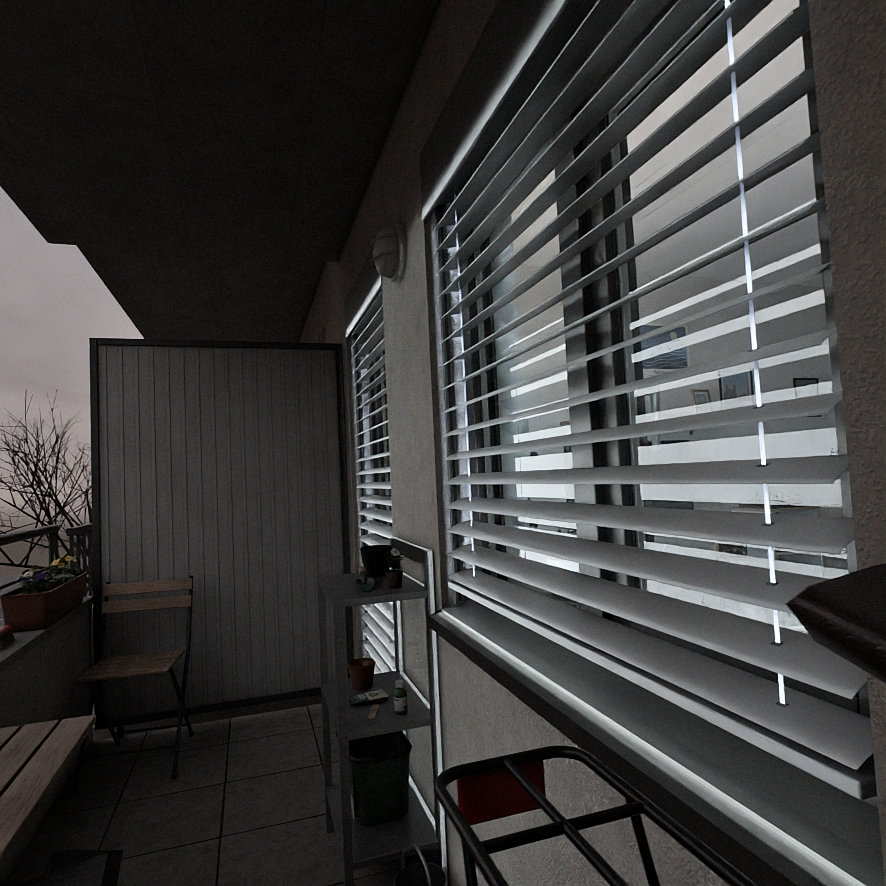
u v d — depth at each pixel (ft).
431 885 4.892
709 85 2.389
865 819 2.084
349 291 10.400
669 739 2.809
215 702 10.324
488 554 5.125
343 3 5.315
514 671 3.980
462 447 5.976
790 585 2.234
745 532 2.334
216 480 10.567
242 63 6.010
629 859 2.957
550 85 3.870
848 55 1.782
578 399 3.489
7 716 6.474
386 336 7.755
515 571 4.400
